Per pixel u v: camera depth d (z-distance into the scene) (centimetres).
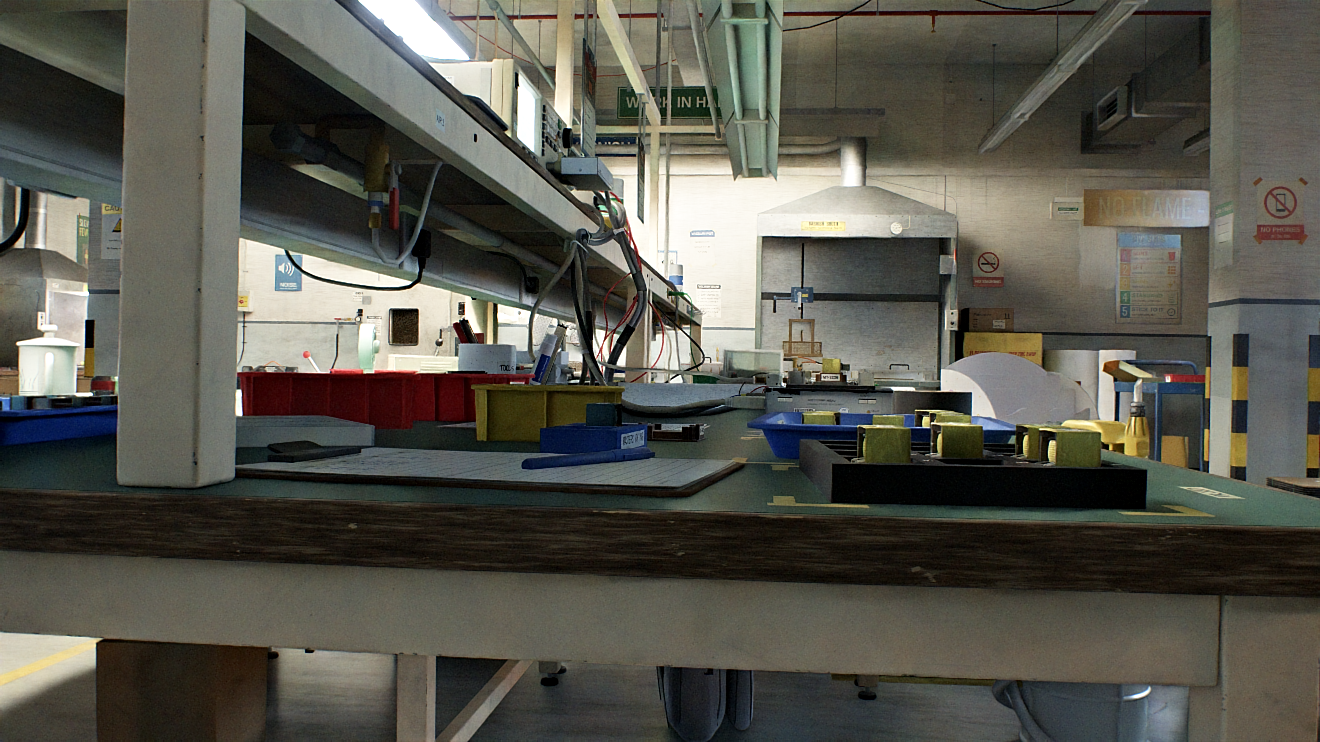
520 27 853.3
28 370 161.2
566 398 111.0
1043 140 921.9
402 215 160.0
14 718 254.3
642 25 843.4
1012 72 924.4
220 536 59.9
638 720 265.6
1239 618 58.2
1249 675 58.1
